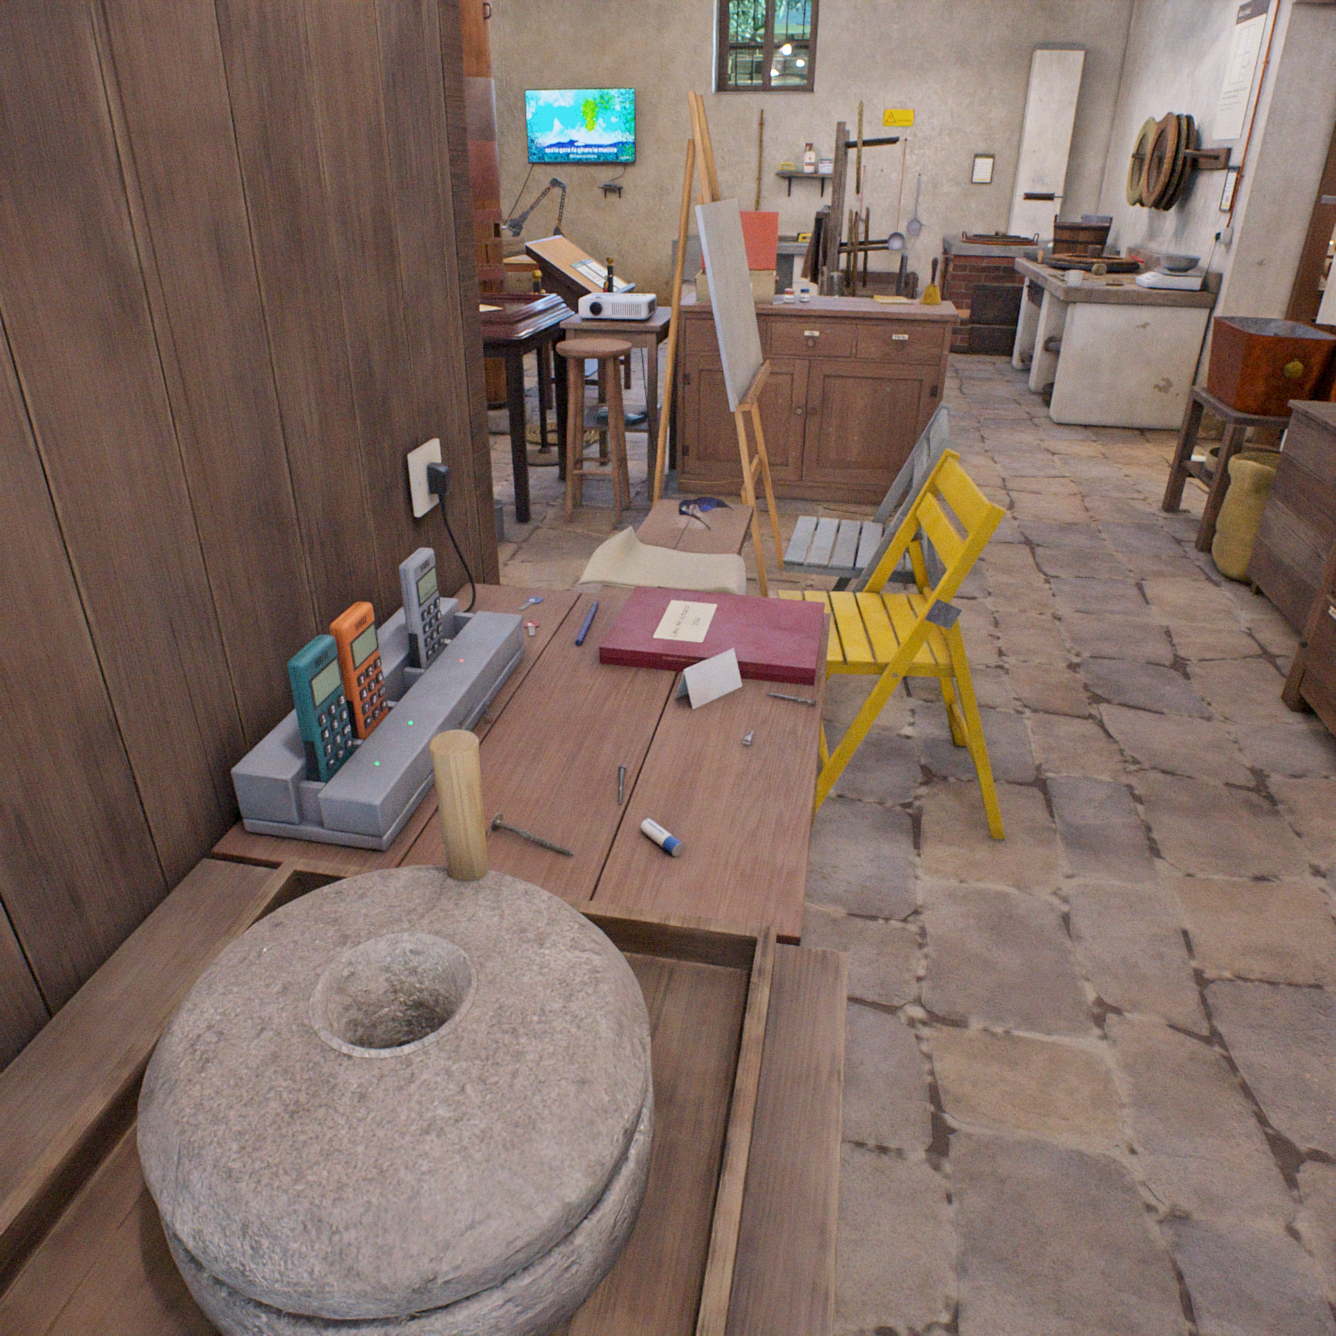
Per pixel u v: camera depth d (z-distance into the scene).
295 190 0.940
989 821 2.173
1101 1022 1.725
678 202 8.870
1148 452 5.237
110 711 0.762
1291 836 2.204
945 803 2.327
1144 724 2.654
